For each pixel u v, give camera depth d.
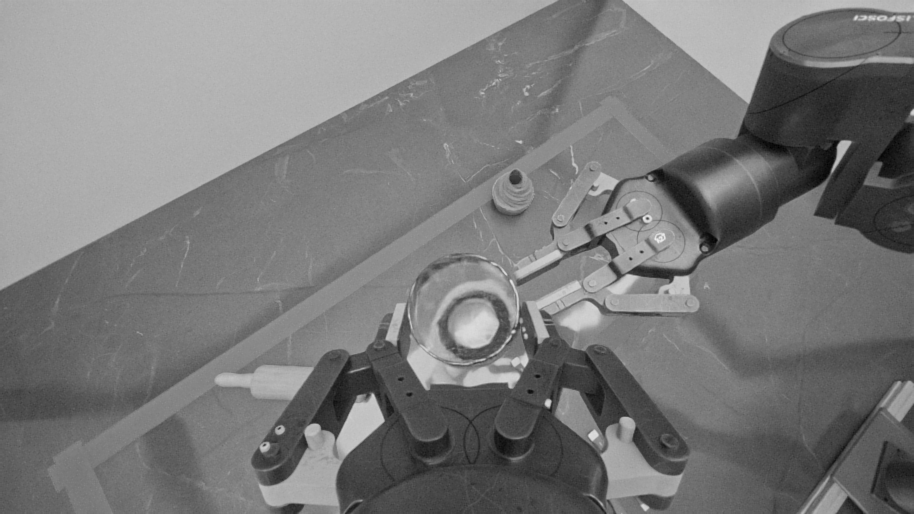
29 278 0.510
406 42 0.613
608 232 0.257
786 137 0.225
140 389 0.472
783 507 0.478
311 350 0.503
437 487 0.076
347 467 0.109
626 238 0.257
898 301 0.592
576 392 0.509
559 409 0.500
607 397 0.140
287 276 0.536
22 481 0.431
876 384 0.543
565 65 0.716
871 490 0.467
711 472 0.486
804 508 0.473
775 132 0.228
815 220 0.634
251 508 0.438
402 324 0.180
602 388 0.159
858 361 0.553
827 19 0.208
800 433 0.511
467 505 0.072
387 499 0.078
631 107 0.691
